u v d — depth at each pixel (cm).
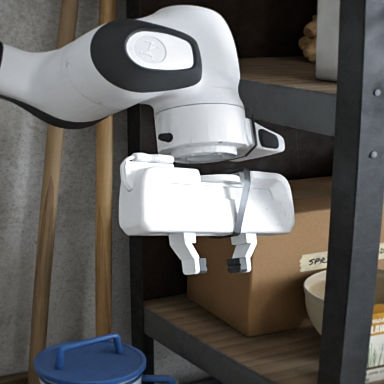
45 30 124.1
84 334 142.2
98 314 133.6
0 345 135.1
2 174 127.3
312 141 146.2
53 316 138.3
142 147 130.6
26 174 129.2
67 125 92.3
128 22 82.5
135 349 117.9
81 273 138.7
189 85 85.2
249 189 88.8
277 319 125.3
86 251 138.0
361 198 90.8
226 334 125.5
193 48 84.9
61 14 120.0
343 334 95.7
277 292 123.8
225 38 89.3
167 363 152.4
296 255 123.2
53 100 88.4
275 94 99.0
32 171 129.5
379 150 90.1
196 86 86.4
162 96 86.5
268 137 91.9
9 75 87.4
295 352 119.1
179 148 87.6
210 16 89.1
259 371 113.1
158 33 82.8
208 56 87.3
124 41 80.8
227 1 130.5
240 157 90.5
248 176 88.9
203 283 133.9
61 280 137.2
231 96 88.0
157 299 139.5
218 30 89.0
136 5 121.2
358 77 86.8
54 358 114.9
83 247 137.5
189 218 84.1
